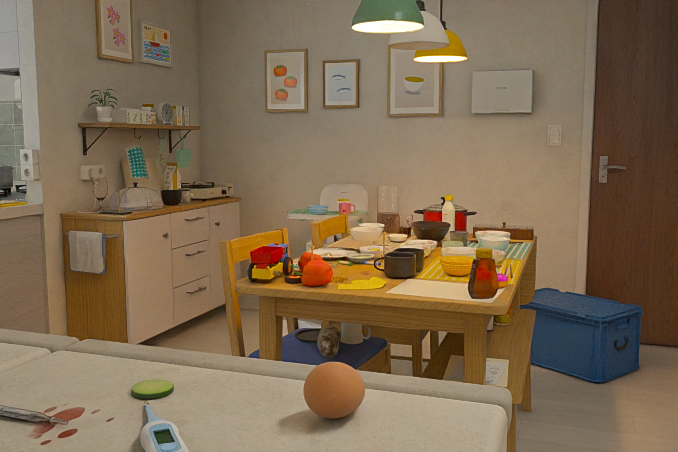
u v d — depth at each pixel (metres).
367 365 2.305
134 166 3.749
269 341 2.056
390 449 0.469
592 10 3.771
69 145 3.496
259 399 0.560
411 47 2.544
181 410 0.537
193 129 4.245
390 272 2.091
